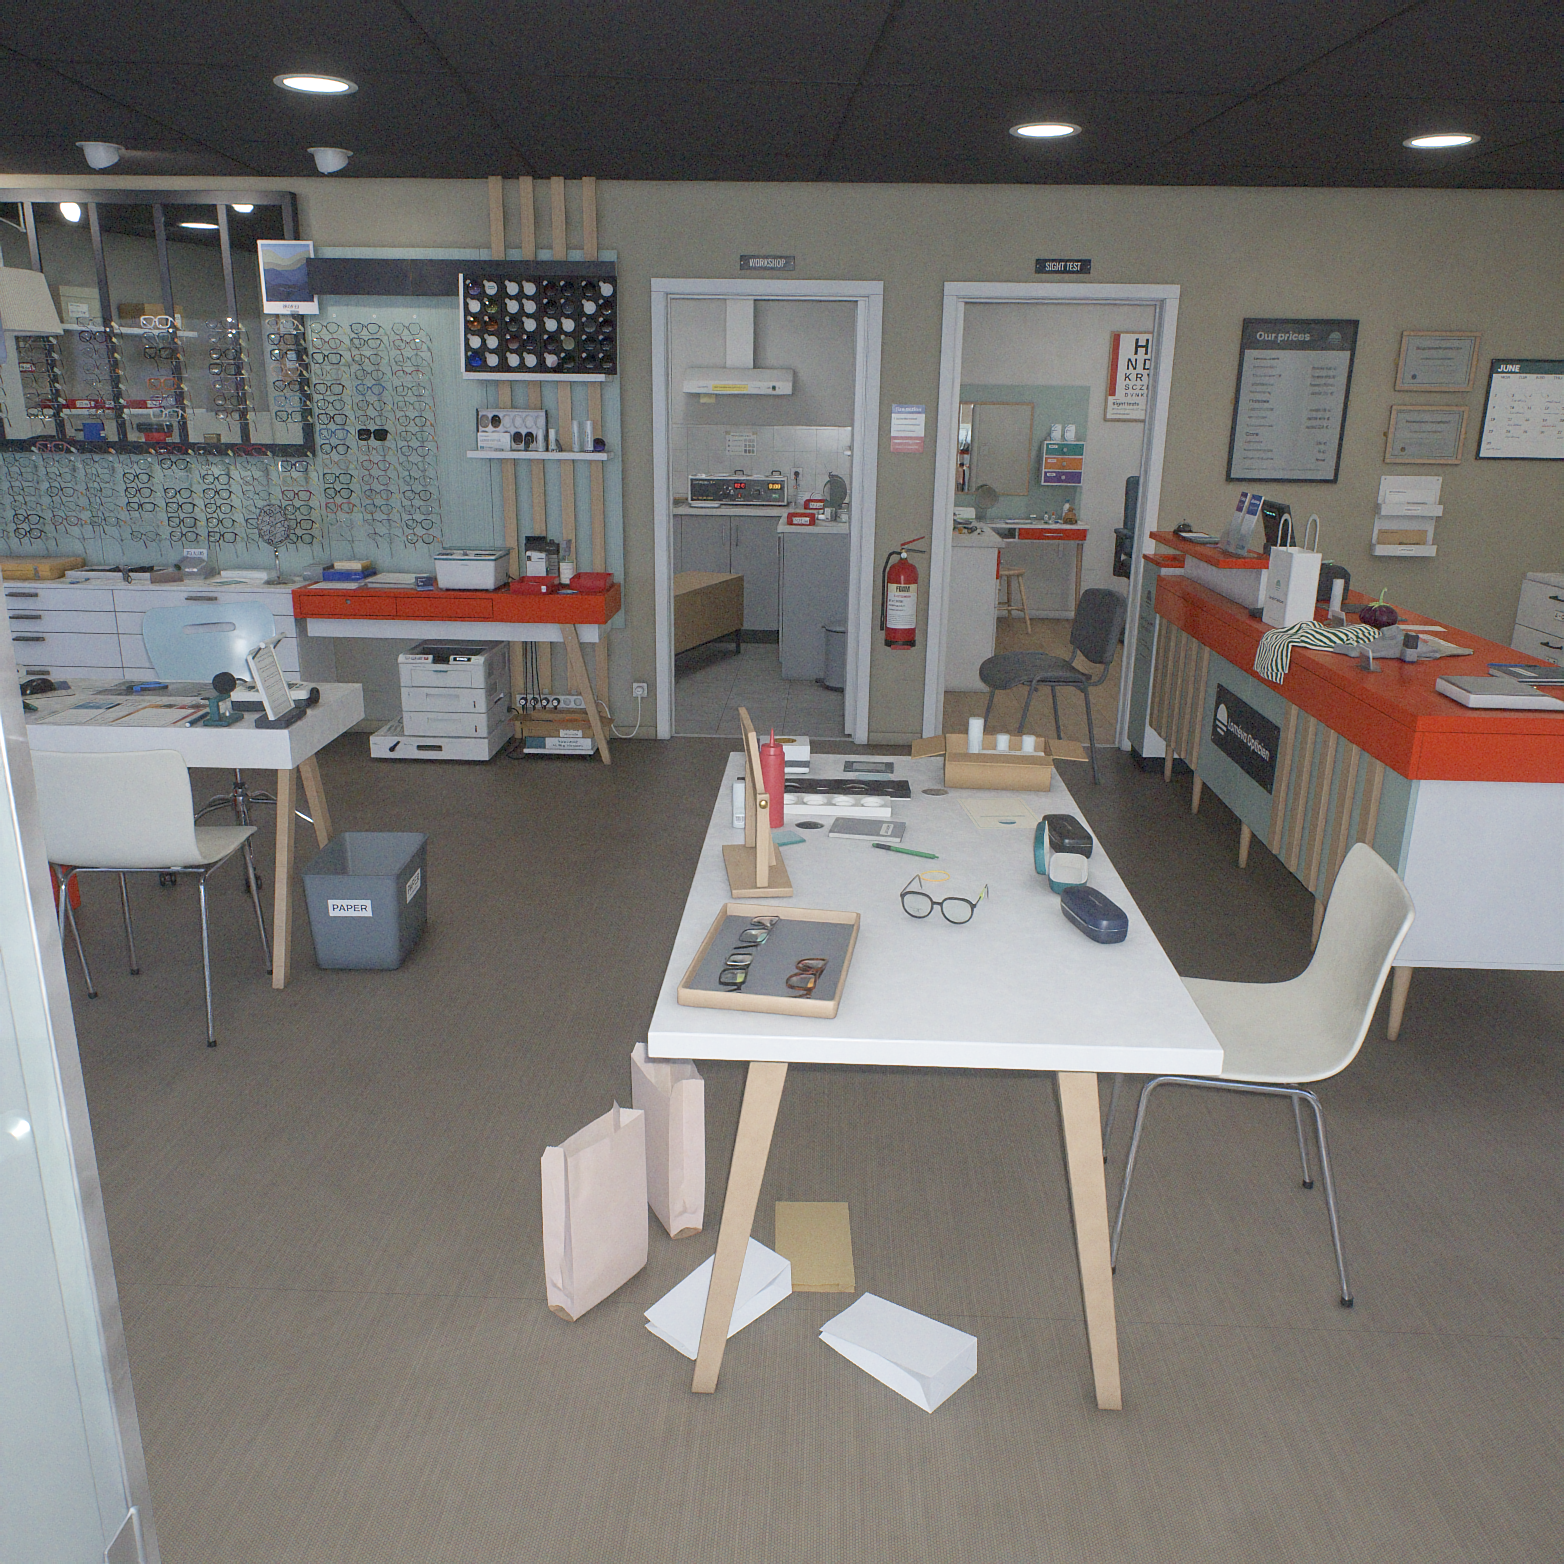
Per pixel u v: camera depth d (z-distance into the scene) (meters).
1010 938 2.132
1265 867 4.663
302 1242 2.527
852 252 5.616
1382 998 3.643
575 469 5.888
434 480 5.836
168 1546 1.859
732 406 8.897
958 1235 2.579
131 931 3.625
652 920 4.107
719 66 3.646
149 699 3.678
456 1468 2.001
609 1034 3.369
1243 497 4.709
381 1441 2.051
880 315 5.674
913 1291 2.415
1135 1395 2.170
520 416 5.797
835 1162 2.819
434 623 5.717
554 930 4.018
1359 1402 2.162
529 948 3.885
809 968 1.937
